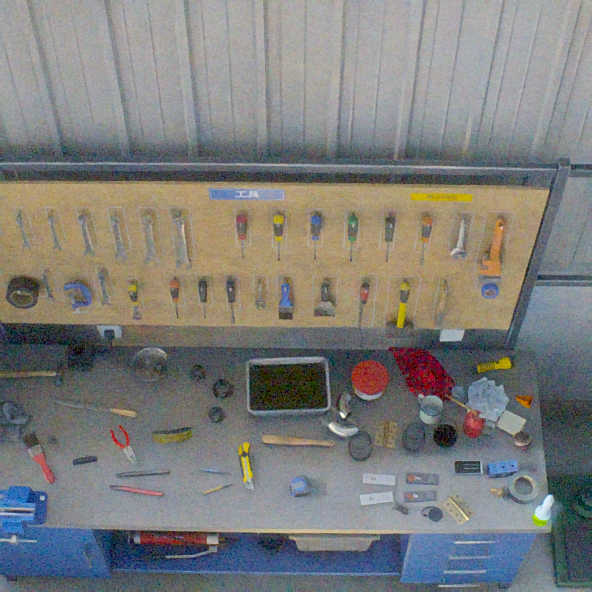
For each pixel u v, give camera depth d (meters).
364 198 3.749
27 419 4.412
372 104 3.660
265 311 4.332
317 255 4.023
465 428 4.387
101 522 4.218
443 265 4.068
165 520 4.227
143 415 4.452
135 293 4.154
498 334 4.816
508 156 3.867
